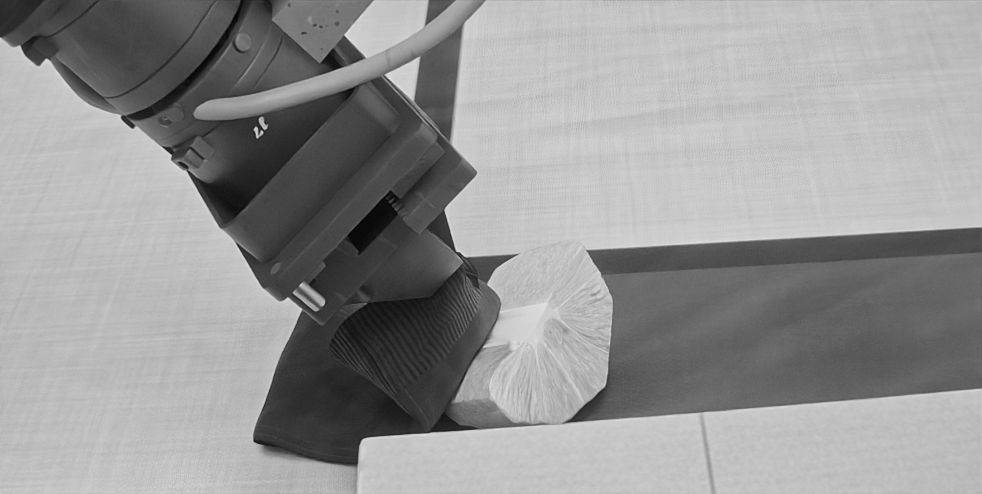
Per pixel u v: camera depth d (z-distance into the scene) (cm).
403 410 71.7
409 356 69.5
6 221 89.6
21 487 72.1
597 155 90.2
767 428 47.6
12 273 85.5
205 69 61.8
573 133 92.2
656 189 87.1
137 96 61.8
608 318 73.6
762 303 78.7
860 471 45.9
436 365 69.2
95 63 61.0
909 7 101.2
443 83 97.8
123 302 82.7
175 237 87.0
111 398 76.7
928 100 92.3
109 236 87.6
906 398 48.2
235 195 64.6
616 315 78.8
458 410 70.8
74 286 84.2
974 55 95.9
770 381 74.1
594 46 100.0
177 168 92.5
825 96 93.4
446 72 98.8
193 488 71.3
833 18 100.7
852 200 84.9
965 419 47.2
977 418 47.2
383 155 62.4
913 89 93.3
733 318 77.9
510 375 70.0
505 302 73.5
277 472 71.8
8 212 90.3
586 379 72.4
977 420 47.1
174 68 61.1
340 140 62.3
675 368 75.4
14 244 87.7
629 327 78.0
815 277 80.0
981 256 80.3
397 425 71.5
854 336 76.1
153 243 86.7
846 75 95.1
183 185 91.1
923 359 74.4
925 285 78.8
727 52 98.2
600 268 81.9
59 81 102.0
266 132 62.9
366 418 72.8
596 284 73.4
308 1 63.1
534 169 89.6
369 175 62.2
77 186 91.9
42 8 59.5
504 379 69.8
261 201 62.2
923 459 46.0
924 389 72.8
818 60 96.7
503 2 105.5
